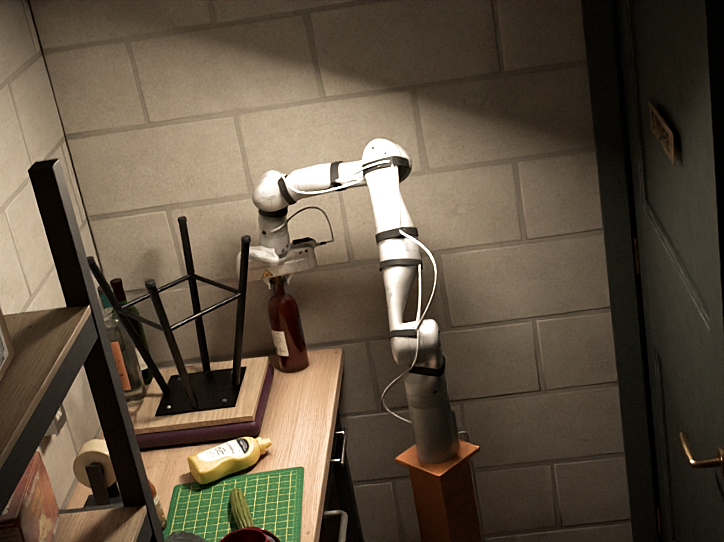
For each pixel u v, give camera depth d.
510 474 3.487
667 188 2.695
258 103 3.092
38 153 2.953
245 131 3.123
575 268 3.223
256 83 3.072
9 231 2.719
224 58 3.051
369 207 3.188
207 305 3.327
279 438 2.943
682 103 2.388
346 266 3.259
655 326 3.077
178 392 3.105
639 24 2.750
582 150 3.095
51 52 3.070
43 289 2.875
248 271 3.080
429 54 3.017
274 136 3.124
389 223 2.736
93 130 3.144
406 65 3.031
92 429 3.077
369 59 3.030
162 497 2.790
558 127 3.074
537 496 3.512
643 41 2.730
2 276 2.650
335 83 3.059
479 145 3.104
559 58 3.004
